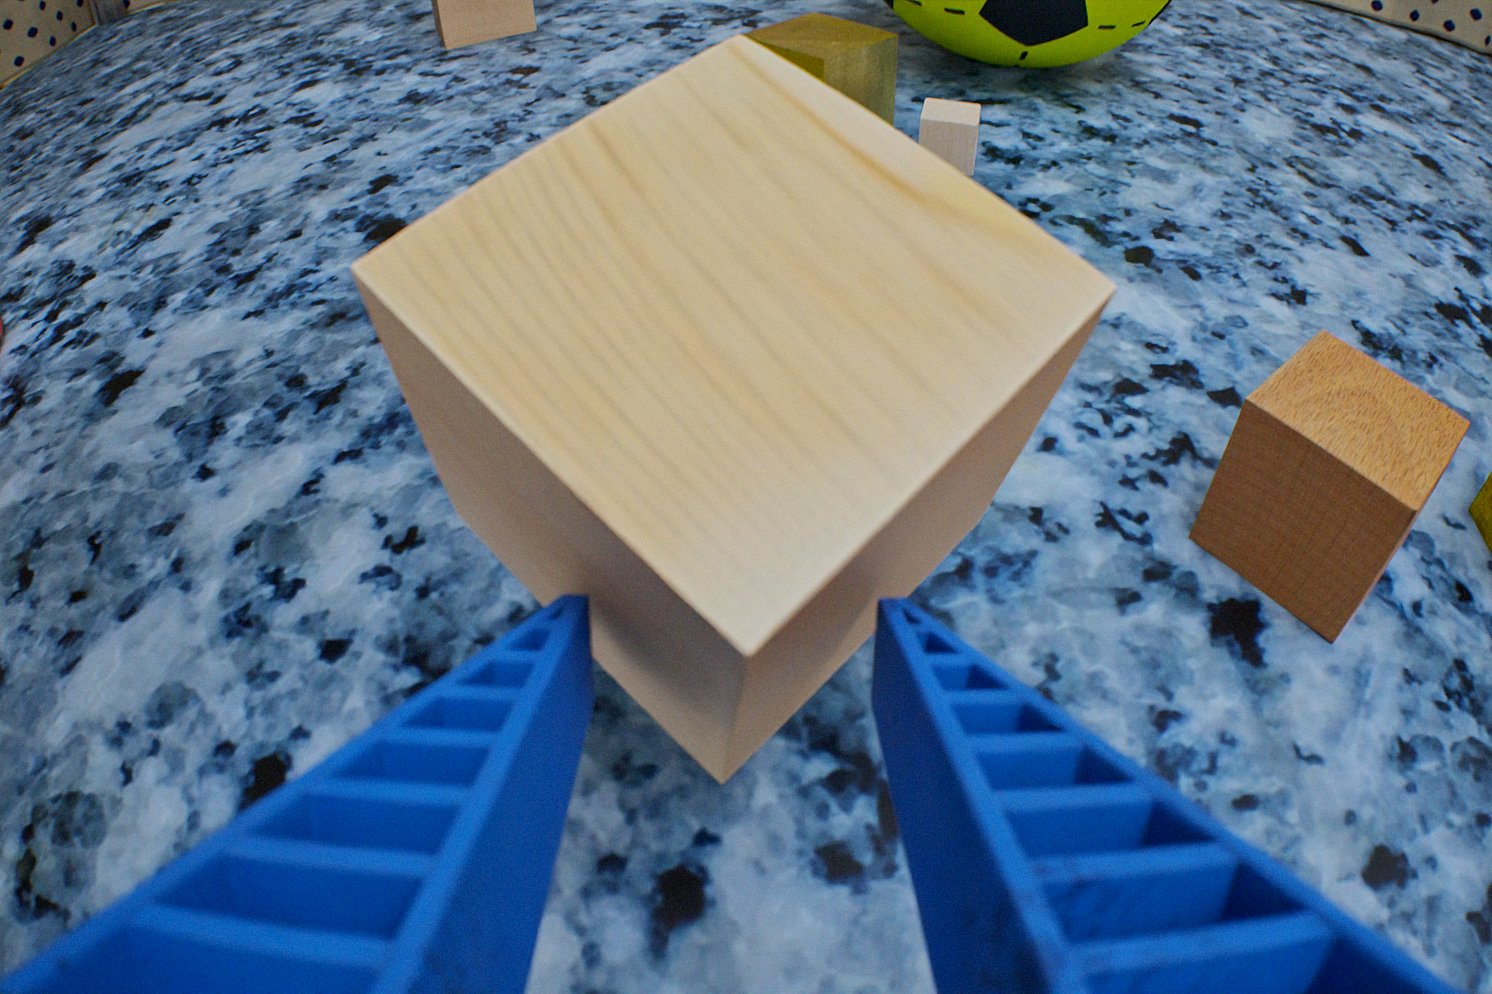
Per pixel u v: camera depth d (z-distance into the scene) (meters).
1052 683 0.214
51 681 0.216
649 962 0.171
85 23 0.812
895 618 0.129
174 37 0.691
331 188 0.411
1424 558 0.235
